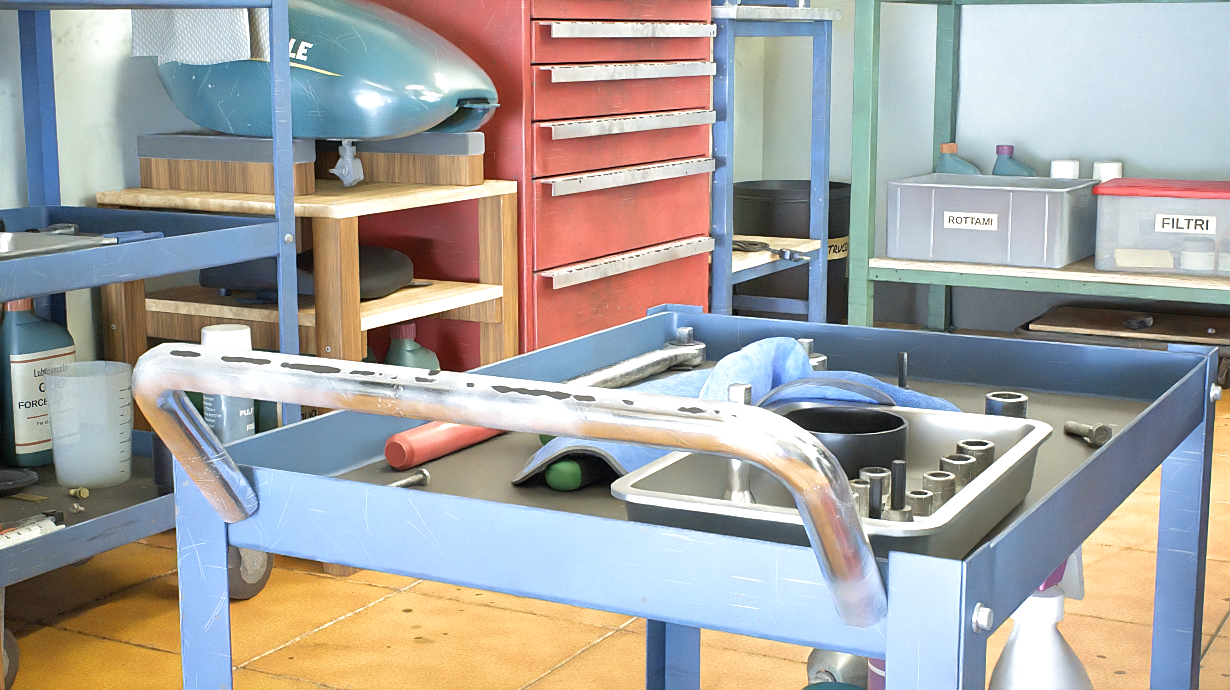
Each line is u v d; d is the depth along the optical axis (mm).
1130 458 976
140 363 798
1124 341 3794
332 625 2263
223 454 853
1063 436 1099
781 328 1328
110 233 2346
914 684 721
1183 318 4036
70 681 2068
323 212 2386
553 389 695
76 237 2055
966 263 3875
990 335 4434
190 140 2579
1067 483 852
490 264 2765
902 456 935
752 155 4689
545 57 2806
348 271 2406
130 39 2651
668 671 1426
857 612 711
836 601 714
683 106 3252
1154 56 4220
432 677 2080
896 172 4572
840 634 737
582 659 2139
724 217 3432
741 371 998
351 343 2425
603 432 681
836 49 4600
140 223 2412
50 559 1967
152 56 2596
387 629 2248
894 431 926
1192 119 4200
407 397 723
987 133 4442
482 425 712
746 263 3543
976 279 3848
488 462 1033
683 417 664
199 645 909
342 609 2326
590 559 790
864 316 3978
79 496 2238
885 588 724
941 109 4403
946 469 905
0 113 2445
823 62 3821
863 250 3955
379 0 2868
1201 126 4193
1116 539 2645
